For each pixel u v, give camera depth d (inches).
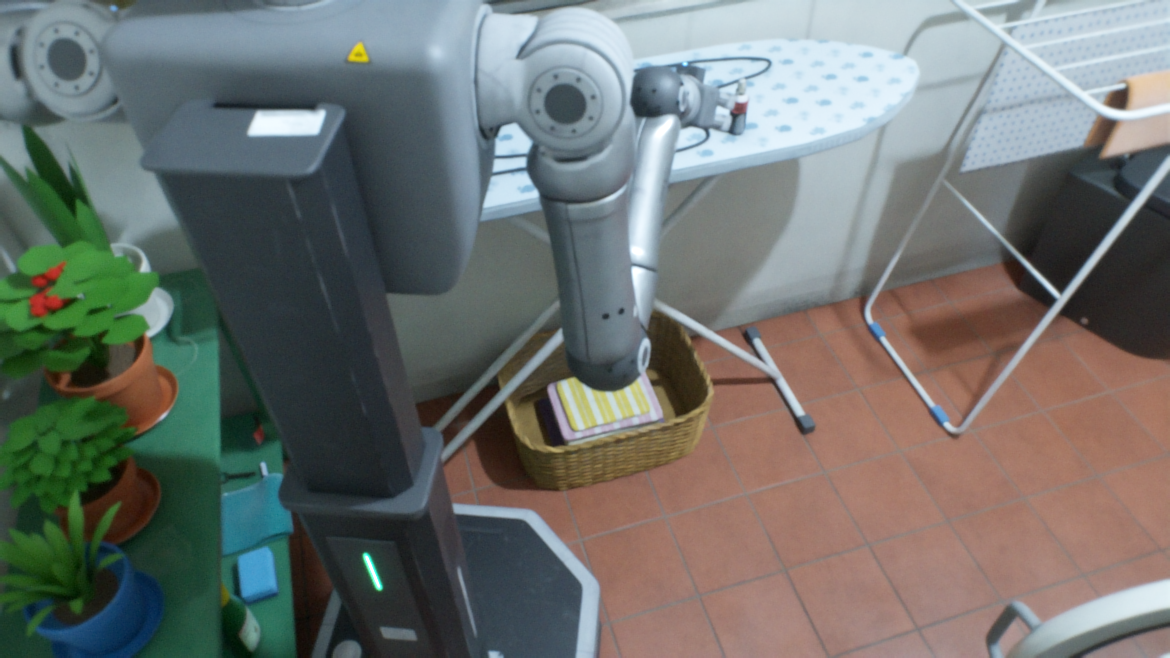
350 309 28.03
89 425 44.49
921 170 82.96
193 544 48.48
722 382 86.34
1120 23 65.27
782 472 78.82
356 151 27.87
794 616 69.32
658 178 38.85
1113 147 58.97
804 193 80.47
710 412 83.76
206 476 51.63
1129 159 80.42
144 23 26.66
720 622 69.10
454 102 26.73
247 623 59.85
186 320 60.78
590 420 77.84
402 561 38.58
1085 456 79.34
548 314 71.24
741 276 86.26
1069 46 65.38
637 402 79.42
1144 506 75.61
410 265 31.44
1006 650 67.06
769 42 64.30
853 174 80.60
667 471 79.15
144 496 50.30
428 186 28.63
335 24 26.36
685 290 85.26
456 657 47.03
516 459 80.41
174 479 51.53
